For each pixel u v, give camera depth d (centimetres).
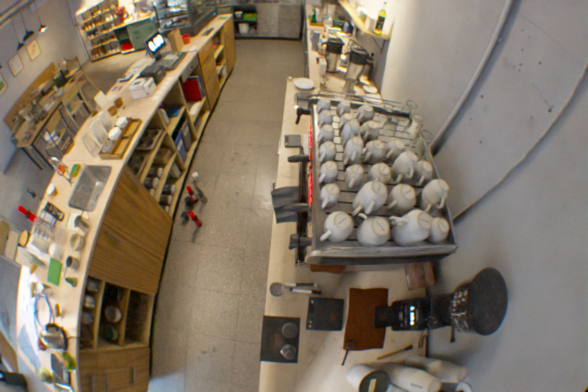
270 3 340.0
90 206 114.0
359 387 52.9
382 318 80.9
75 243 83.0
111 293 114.5
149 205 148.8
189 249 186.4
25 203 188.5
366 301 86.6
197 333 147.8
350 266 81.7
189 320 153.0
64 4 238.3
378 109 94.2
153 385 113.8
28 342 39.8
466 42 58.8
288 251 99.1
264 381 67.4
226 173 230.9
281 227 105.1
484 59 49.6
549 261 26.0
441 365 47.3
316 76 179.4
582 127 14.7
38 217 83.4
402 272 93.8
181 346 139.6
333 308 83.5
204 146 249.9
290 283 90.1
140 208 136.7
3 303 89.0
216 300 164.6
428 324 52.4
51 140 192.2
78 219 85.7
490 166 56.4
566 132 21.6
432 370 49.0
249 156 243.6
